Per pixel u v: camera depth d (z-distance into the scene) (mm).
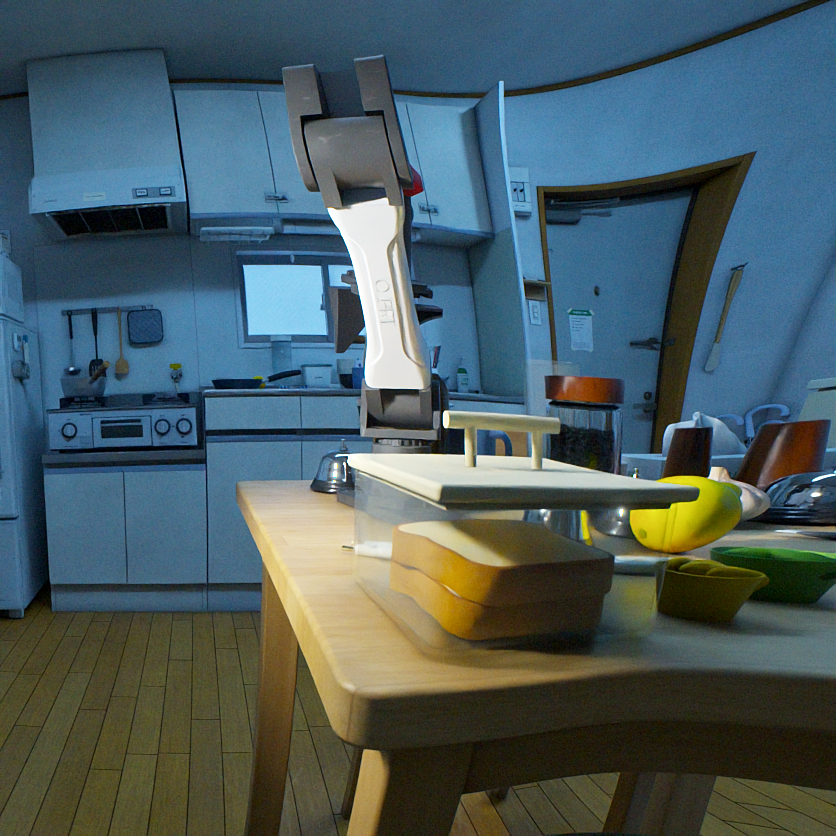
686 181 2078
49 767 1515
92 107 2355
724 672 191
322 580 392
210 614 2530
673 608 245
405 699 231
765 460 476
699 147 2013
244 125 2228
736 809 898
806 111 1949
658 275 2211
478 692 223
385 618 314
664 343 2248
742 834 847
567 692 210
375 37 1855
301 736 1533
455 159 2009
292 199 2262
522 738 265
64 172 2452
